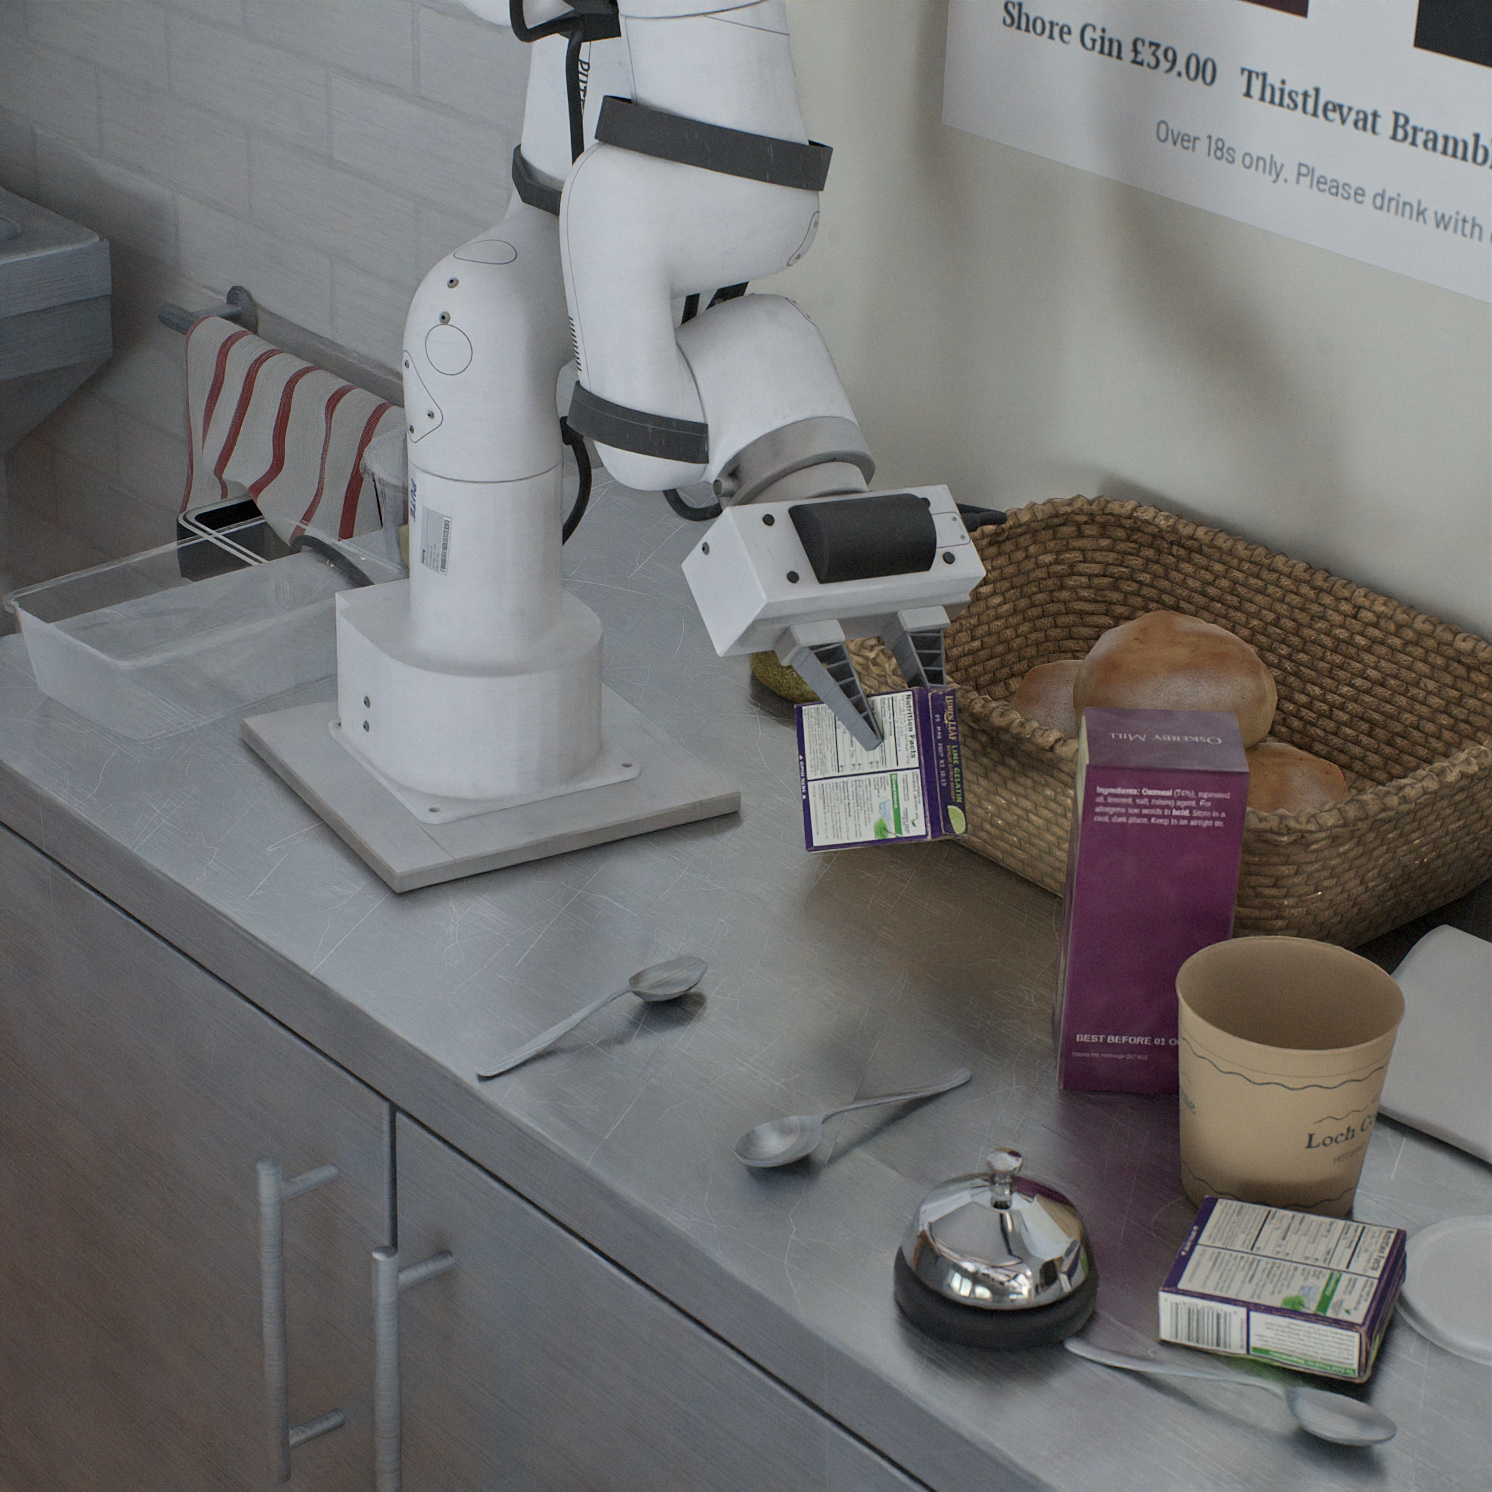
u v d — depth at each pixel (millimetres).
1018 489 2029
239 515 2608
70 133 2873
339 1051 1620
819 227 2101
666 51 1567
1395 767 1807
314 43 2558
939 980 1639
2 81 2938
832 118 2065
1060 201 1937
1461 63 1698
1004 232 1979
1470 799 1667
